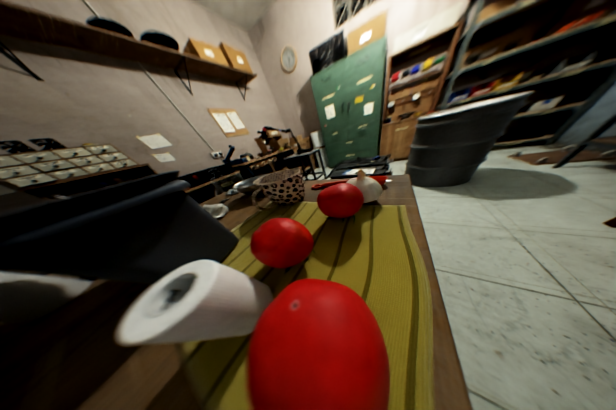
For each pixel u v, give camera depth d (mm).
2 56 852
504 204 984
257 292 94
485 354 448
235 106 2141
